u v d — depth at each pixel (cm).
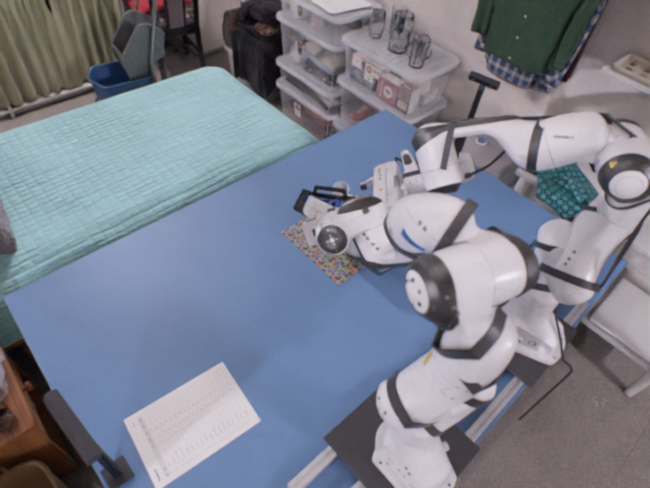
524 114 237.6
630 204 98.2
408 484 109.6
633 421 204.3
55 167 203.2
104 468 103.1
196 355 134.1
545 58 192.1
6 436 138.6
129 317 140.7
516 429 198.4
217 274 154.1
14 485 147.7
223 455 116.3
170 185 200.7
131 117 232.1
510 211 185.8
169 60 387.0
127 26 286.4
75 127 223.4
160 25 332.1
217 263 157.2
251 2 315.8
